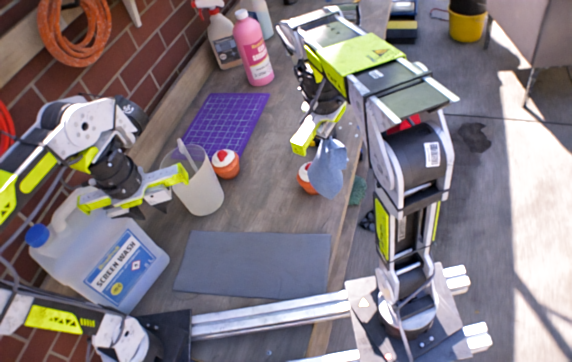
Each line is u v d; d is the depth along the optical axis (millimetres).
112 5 918
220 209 959
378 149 348
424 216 475
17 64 686
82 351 943
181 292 835
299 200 926
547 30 1677
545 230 1612
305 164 901
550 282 1466
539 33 1708
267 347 722
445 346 610
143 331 636
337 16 483
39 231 639
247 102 1202
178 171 586
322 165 770
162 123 1142
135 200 582
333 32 452
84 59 780
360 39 413
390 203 394
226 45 1284
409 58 2587
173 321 744
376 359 623
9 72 672
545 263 1520
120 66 983
